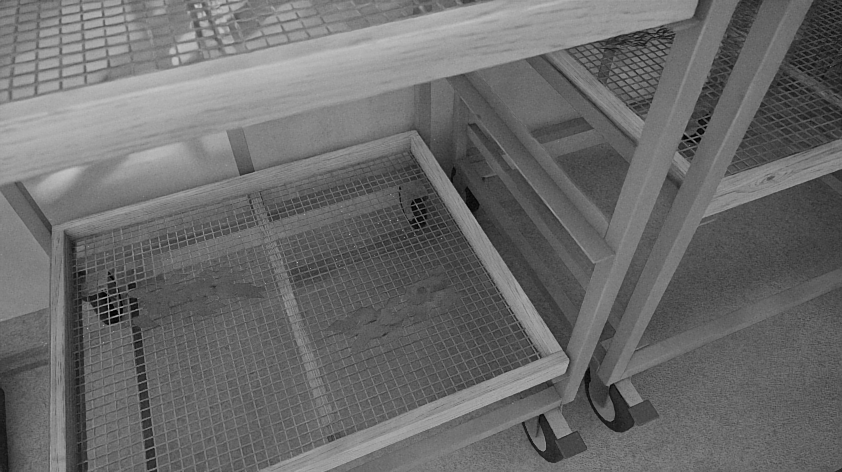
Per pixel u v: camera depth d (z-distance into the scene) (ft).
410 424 2.095
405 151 3.239
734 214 3.841
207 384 3.038
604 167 4.159
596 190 4.000
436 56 1.036
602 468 2.738
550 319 3.297
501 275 2.546
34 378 3.068
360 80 1.008
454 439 2.354
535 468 2.739
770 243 3.670
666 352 2.617
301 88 0.974
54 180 2.843
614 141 2.111
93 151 0.907
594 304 1.987
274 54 0.941
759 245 3.659
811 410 2.925
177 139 0.949
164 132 0.932
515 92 3.639
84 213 3.034
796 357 3.127
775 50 1.373
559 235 2.842
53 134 0.864
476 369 3.088
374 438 2.061
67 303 2.495
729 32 2.605
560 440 2.453
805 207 3.881
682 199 1.779
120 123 0.893
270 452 2.797
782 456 2.771
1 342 3.216
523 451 2.793
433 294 3.418
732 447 2.801
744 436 2.837
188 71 0.909
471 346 3.182
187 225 3.352
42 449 2.813
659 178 1.562
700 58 1.286
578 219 1.875
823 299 3.380
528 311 2.418
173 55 1.089
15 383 3.049
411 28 0.994
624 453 2.785
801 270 3.524
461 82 2.399
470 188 3.412
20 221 2.923
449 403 2.147
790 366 3.091
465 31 1.023
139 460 2.775
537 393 2.487
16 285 3.178
